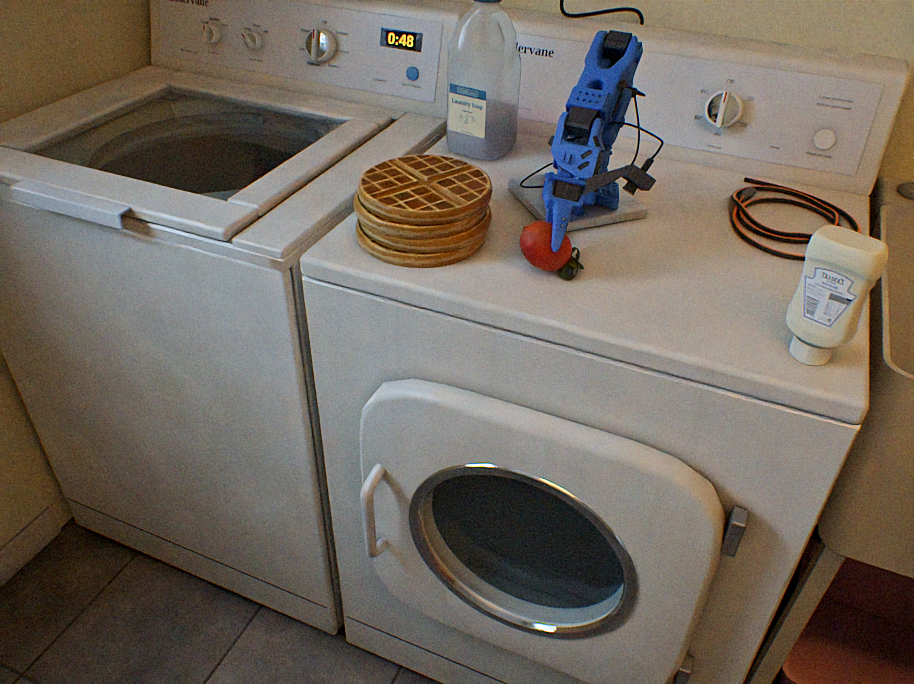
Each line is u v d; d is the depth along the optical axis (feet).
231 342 3.723
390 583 4.100
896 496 3.228
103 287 3.901
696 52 3.907
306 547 4.507
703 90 3.942
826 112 3.763
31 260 4.028
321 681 4.821
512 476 3.222
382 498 3.703
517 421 3.083
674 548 3.081
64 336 4.308
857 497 3.321
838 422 2.620
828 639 5.126
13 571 5.373
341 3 4.554
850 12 4.002
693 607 3.229
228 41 4.917
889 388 2.963
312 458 4.018
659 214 3.591
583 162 3.031
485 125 3.894
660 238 3.405
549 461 3.097
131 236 3.588
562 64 4.172
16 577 5.384
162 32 5.087
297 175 3.755
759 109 3.872
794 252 3.330
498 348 3.050
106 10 4.943
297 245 3.346
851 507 3.371
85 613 5.169
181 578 5.407
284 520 4.439
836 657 5.022
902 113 4.160
